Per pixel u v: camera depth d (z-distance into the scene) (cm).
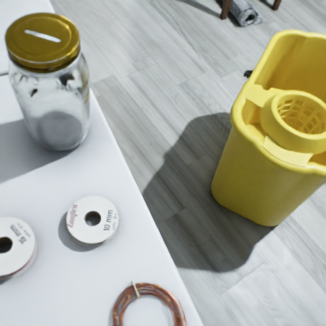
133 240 46.3
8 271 41.2
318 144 93.0
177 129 148.1
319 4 197.9
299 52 122.8
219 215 131.7
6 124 52.6
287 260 126.3
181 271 120.6
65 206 47.5
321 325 117.0
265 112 97.4
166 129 147.5
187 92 158.1
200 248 125.1
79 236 44.5
